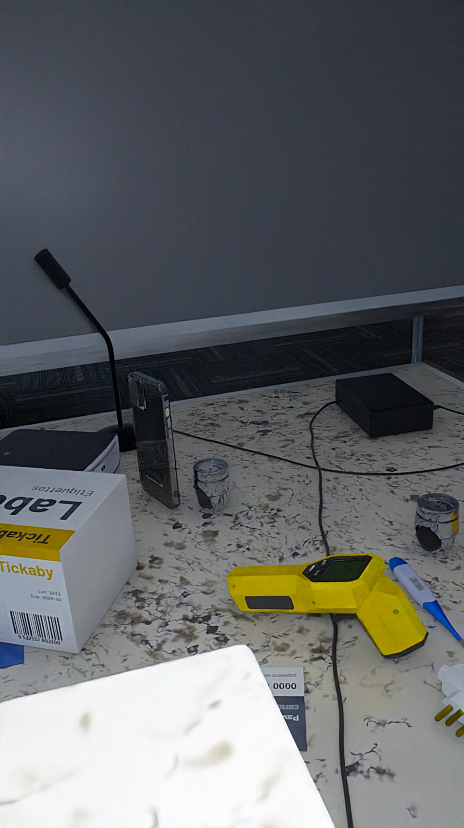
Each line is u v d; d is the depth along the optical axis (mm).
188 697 125
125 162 1117
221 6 1077
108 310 1194
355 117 1202
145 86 1085
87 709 123
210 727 118
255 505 830
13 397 3509
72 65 1044
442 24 1190
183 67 1092
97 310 1188
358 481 872
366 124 1213
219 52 1100
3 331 1153
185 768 110
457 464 893
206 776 108
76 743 116
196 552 742
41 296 1152
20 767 112
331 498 835
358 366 3638
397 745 490
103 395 3452
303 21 1121
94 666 586
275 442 1000
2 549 574
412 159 1261
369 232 1287
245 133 1157
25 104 1044
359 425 1025
